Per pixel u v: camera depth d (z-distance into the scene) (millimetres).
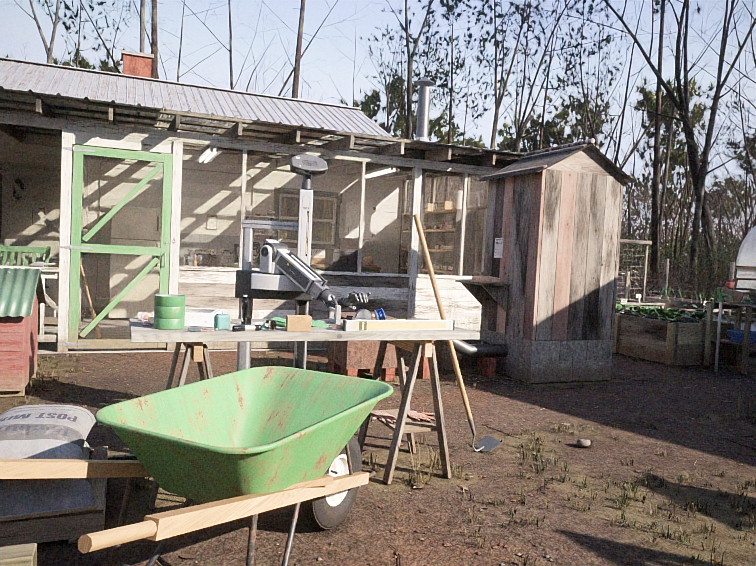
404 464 3426
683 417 4810
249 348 3910
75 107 6413
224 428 2345
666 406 5129
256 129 7142
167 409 2159
